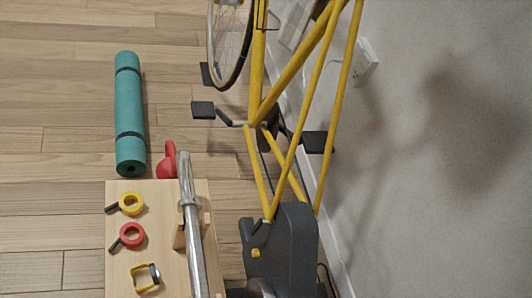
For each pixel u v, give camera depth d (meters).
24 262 1.081
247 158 1.392
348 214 1.104
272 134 1.057
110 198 0.718
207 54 1.619
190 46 1.695
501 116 0.643
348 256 1.111
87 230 1.159
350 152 1.084
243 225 1.172
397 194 0.899
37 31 1.616
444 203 0.766
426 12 0.795
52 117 1.376
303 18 0.736
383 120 0.940
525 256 0.610
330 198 1.200
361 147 1.032
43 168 1.256
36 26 1.633
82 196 1.219
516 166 0.620
